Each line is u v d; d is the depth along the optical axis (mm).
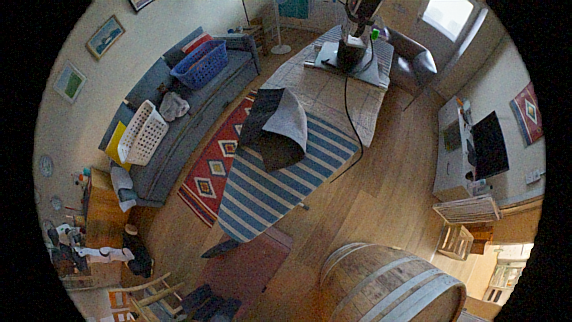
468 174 627
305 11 1256
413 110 1406
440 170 1060
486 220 386
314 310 879
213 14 1092
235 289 664
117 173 759
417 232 1005
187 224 1175
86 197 459
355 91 411
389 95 1481
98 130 616
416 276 298
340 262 738
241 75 1366
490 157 423
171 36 885
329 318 406
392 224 1067
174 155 1124
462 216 739
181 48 977
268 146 361
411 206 1092
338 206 1161
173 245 1107
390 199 1136
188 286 964
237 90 1458
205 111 1229
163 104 984
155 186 1024
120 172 802
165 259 1052
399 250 565
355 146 356
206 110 1234
